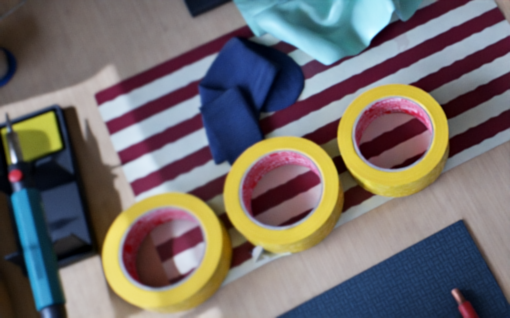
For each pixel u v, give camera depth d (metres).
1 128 0.833
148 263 0.788
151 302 0.737
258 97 0.846
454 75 0.869
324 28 0.861
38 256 0.729
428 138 0.841
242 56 0.861
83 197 0.802
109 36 0.883
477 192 0.820
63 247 0.763
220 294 0.778
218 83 0.860
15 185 0.755
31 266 0.726
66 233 0.745
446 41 0.885
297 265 0.789
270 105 0.851
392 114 0.851
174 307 0.748
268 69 0.849
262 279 0.784
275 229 0.764
